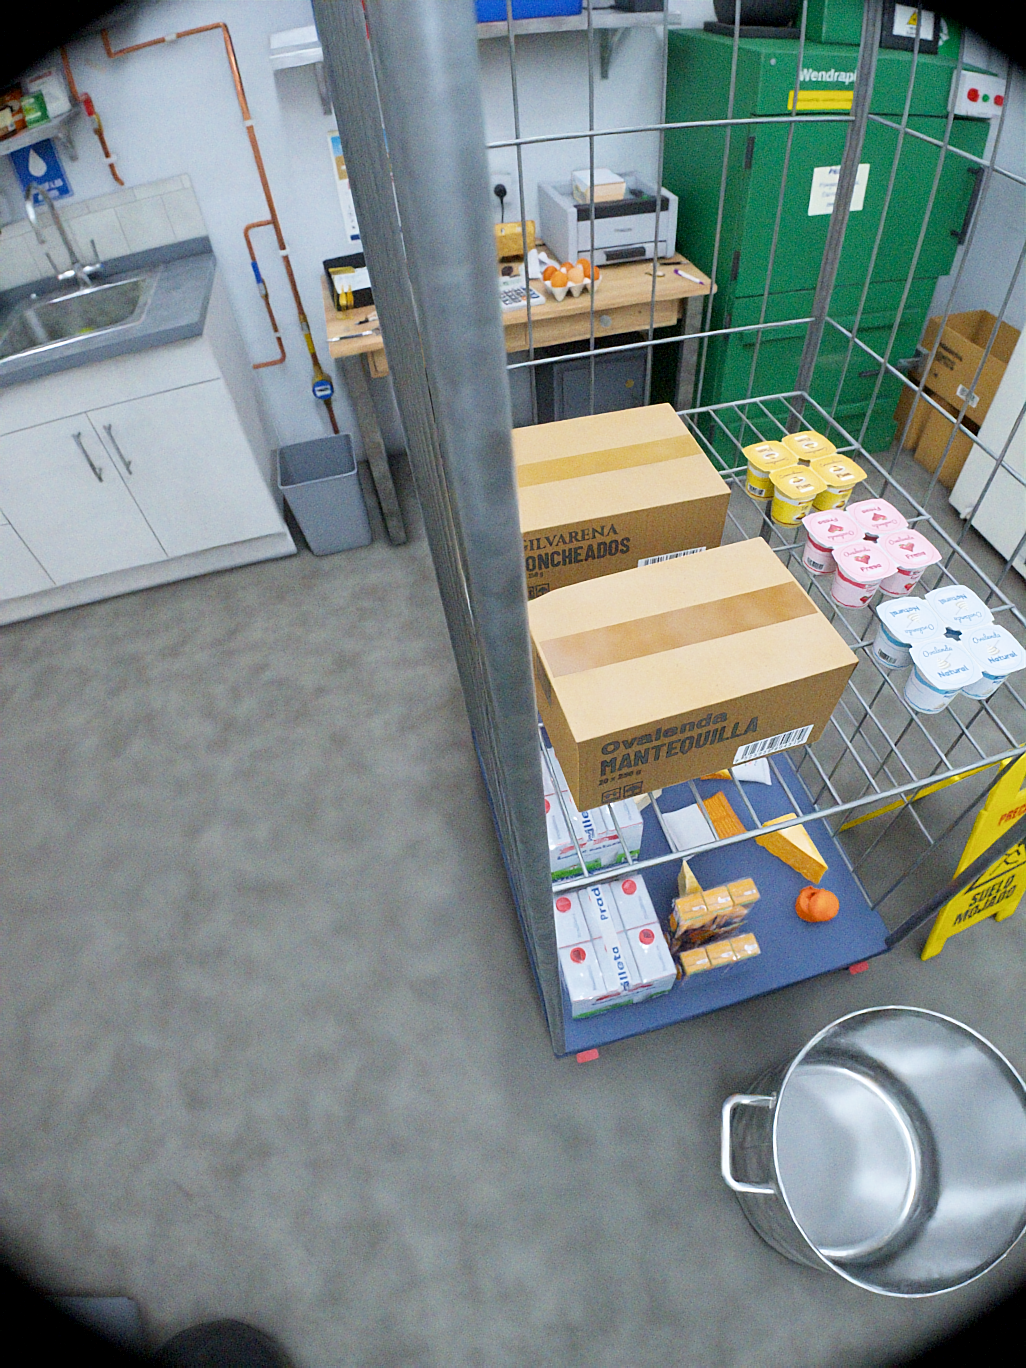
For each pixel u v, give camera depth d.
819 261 1.942
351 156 0.752
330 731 1.950
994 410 2.027
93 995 1.514
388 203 0.380
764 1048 1.373
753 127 1.623
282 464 2.300
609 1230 1.190
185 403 1.876
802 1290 1.094
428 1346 1.079
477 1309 1.117
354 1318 1.111
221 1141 1.316
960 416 0.848
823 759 1.790
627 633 0.667
